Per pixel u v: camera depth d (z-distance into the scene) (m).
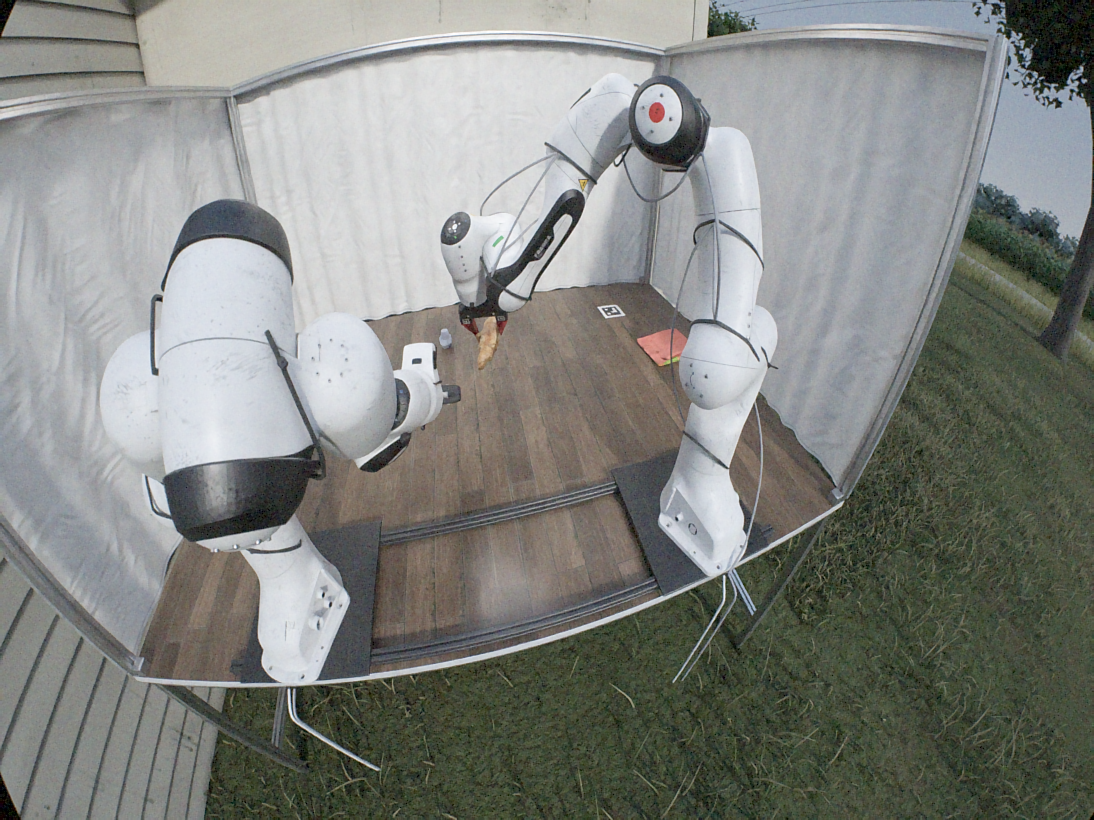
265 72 0.918
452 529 0.743
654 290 1.700
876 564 1.384
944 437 1.964
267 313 0.196
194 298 0.156
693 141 0.415
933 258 0.482
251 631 0.510
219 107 0.817
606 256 1.660
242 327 0.176
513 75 1.175
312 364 0.241
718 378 0.476
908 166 0.494
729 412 0.596
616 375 1.172
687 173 0.443
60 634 0.367
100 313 0.430
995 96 0.271
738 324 0.477
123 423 0.151
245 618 0.548
